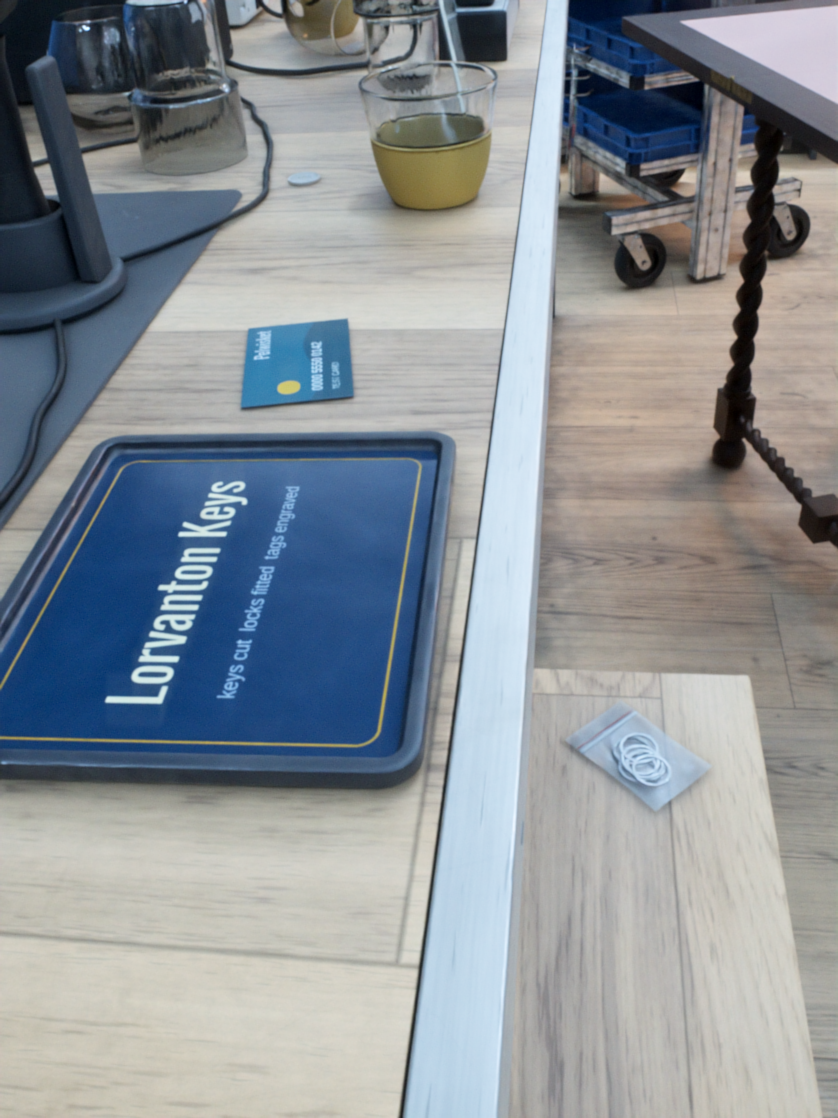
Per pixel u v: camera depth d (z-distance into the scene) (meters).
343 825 0.306
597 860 0.615
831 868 1.225
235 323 0.580
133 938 0.281
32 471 0.466
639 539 1.742
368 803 0.312
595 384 2.158
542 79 0.947
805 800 1.304
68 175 0.561
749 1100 0.501
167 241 0.664
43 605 0.386
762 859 0.608
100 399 0.521
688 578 1.655
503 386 0.505
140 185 0.781
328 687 0.343
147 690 0.347
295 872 0.295
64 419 0.502
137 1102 0.246
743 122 2.367
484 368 0.520
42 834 0.310
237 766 0.312
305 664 0.353
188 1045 0.256
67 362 0.549
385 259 0.638
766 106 1.099
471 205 0.702
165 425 0.496
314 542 0.406
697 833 0.625
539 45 1.052
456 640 0.366
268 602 0.379
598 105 2.719
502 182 0.734
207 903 0.288
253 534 0.413
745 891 0.592
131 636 0.369
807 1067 0.511
